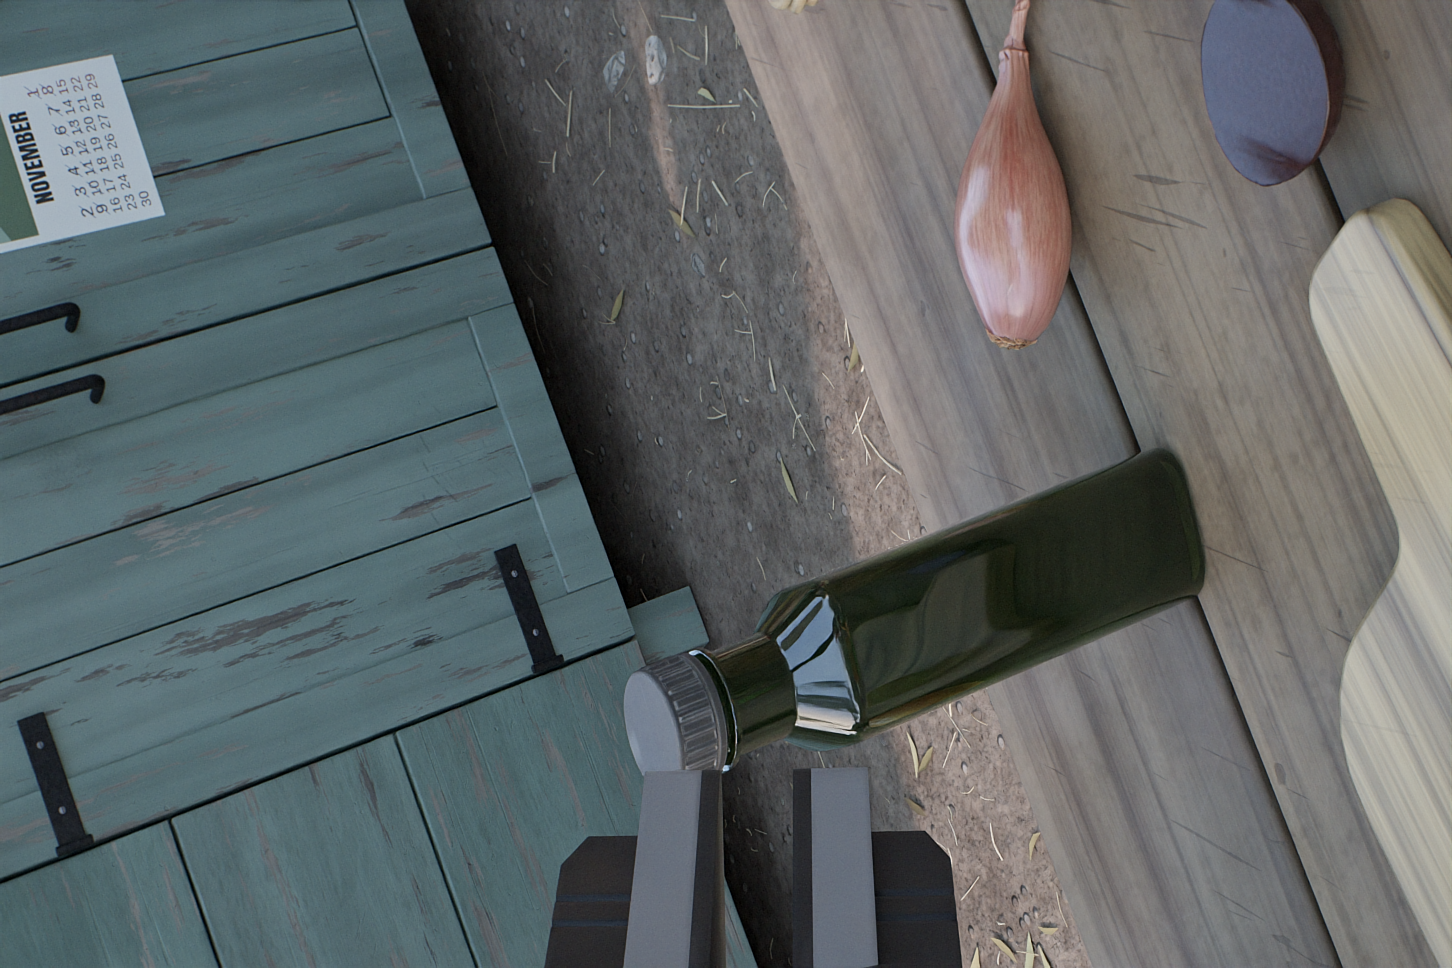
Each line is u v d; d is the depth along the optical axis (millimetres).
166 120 2729
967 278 947
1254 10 827
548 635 2755
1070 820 1057
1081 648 1023
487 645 2726
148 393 2639
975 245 939
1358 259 823
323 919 2578
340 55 2834
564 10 2795
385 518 2720
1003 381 1021
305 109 2800
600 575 2802
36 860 2475
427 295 2798
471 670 2711
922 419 1072
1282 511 909
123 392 2628
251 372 2691
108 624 2568
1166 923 1022
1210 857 989
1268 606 927
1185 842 1000
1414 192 822
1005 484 1037
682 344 2769
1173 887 1013
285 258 2740
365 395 2745
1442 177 811
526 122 2927
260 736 2598
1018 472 1028
